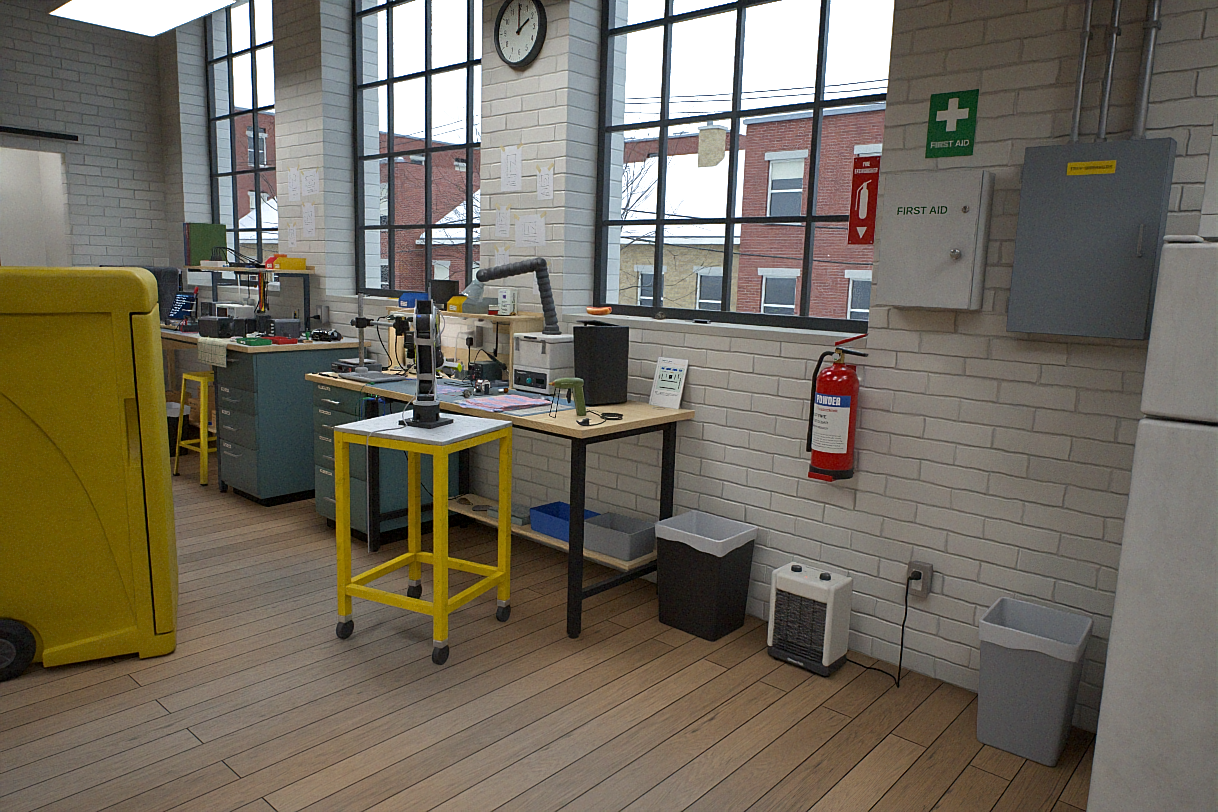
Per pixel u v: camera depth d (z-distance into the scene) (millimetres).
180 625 3096
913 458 2846
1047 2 2449
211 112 6571
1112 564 2475
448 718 2518
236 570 3663
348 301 5102
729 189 3482
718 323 3510
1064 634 2508
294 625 3127
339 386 3948
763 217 3389
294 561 3796
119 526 2736
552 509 3847
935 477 2802
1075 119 2395
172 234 6749
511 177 4034
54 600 2702
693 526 3382
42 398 2587
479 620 3224
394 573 3687
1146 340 2364
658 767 2302
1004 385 2629
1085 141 2418
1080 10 2395
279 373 4547
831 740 2465
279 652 2908
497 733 2445
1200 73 2225
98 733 2379
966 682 2798
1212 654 1738
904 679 2857
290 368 4591
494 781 2216
